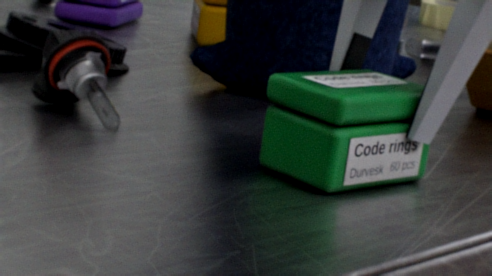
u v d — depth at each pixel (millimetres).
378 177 477
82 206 408
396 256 401
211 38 746
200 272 362
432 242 422
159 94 599
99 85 529
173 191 440
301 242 402
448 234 434
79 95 528
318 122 463
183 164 478
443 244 422
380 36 623
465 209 469
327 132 457
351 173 465
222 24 745
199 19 748
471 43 470
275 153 478
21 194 412
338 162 458
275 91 475
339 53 514
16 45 634
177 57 705
